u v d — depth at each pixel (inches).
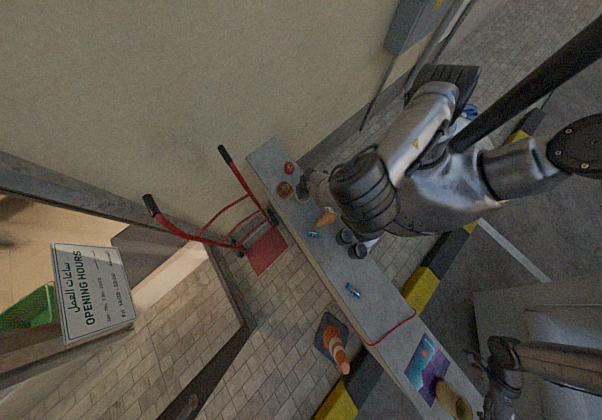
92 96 16.84
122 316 21.95
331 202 11.67
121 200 25.03
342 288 29.43
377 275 30.28
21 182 15.94
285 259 63.99
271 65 28.43
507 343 17.50
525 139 15.62
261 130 37.42
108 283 22.72
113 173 22.70
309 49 31.76
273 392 50.09
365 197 8.79
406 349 26.38
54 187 17.84
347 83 49.84
